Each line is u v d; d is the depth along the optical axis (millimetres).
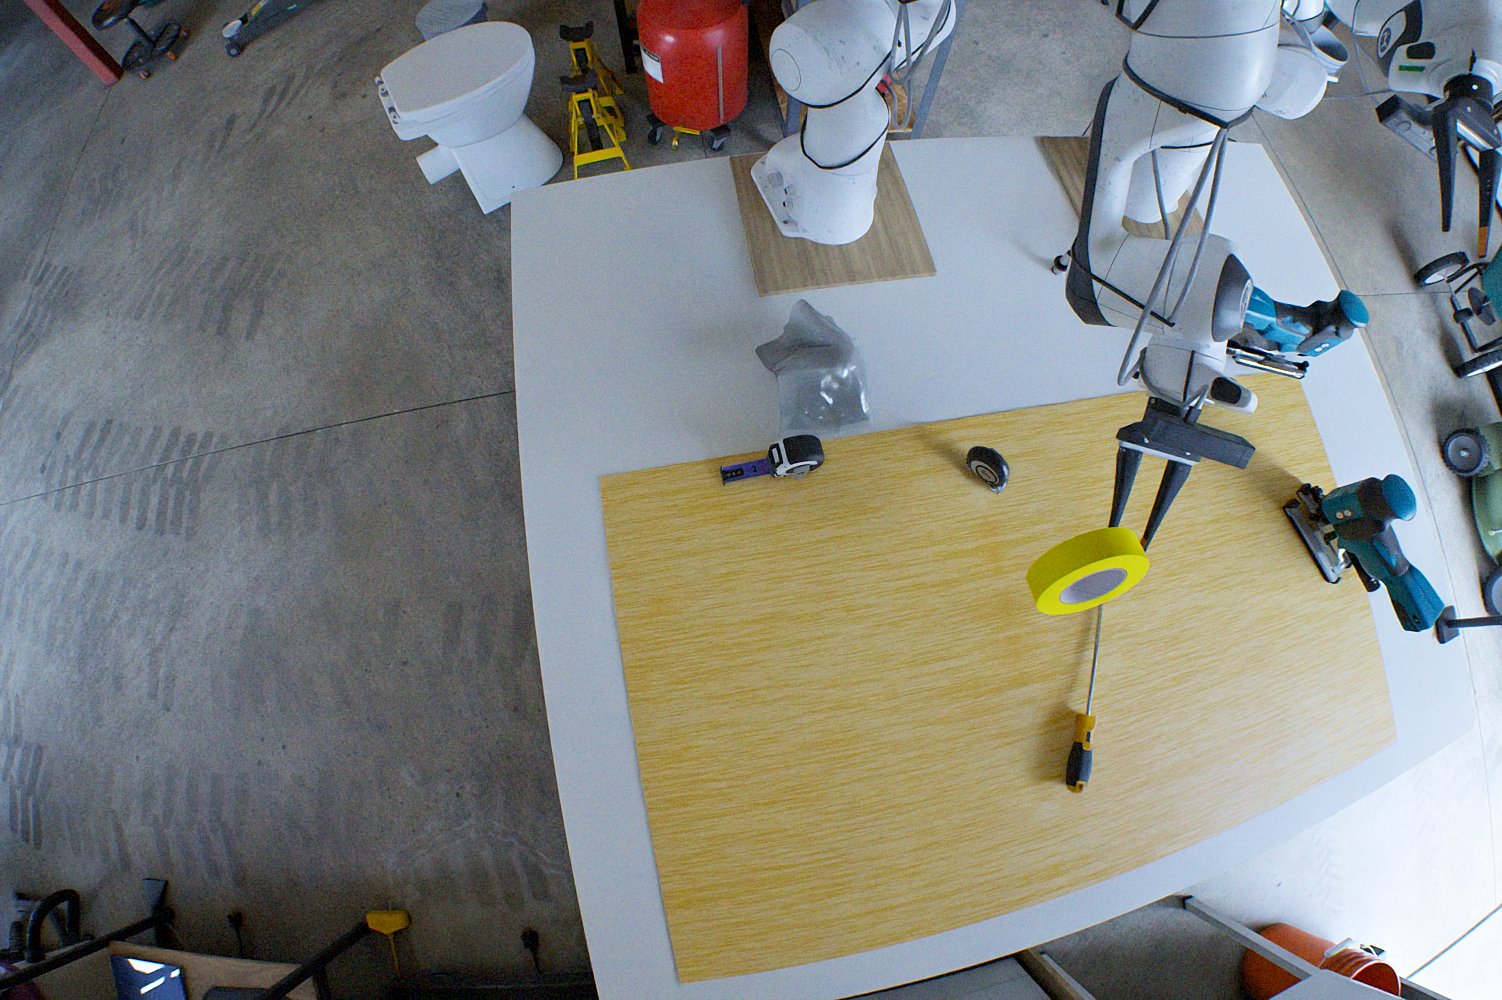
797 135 872
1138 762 721
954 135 2006
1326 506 742
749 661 758
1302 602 776
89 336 1793
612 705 743
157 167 2018
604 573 787
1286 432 850
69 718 1420
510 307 1799
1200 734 728
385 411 1708
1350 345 903
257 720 1460
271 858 1357
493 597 1572
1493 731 1432
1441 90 411
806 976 654
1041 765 723
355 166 1967
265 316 1799
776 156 870
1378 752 709
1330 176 2066
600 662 757
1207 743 725
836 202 830
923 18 545
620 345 872
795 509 810
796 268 896
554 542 797
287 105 2078
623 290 896
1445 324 1883
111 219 1949
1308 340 779
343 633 1536
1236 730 728
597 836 699
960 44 2151
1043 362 874
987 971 1281
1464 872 1301
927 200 949
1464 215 2082
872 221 921
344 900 1339
